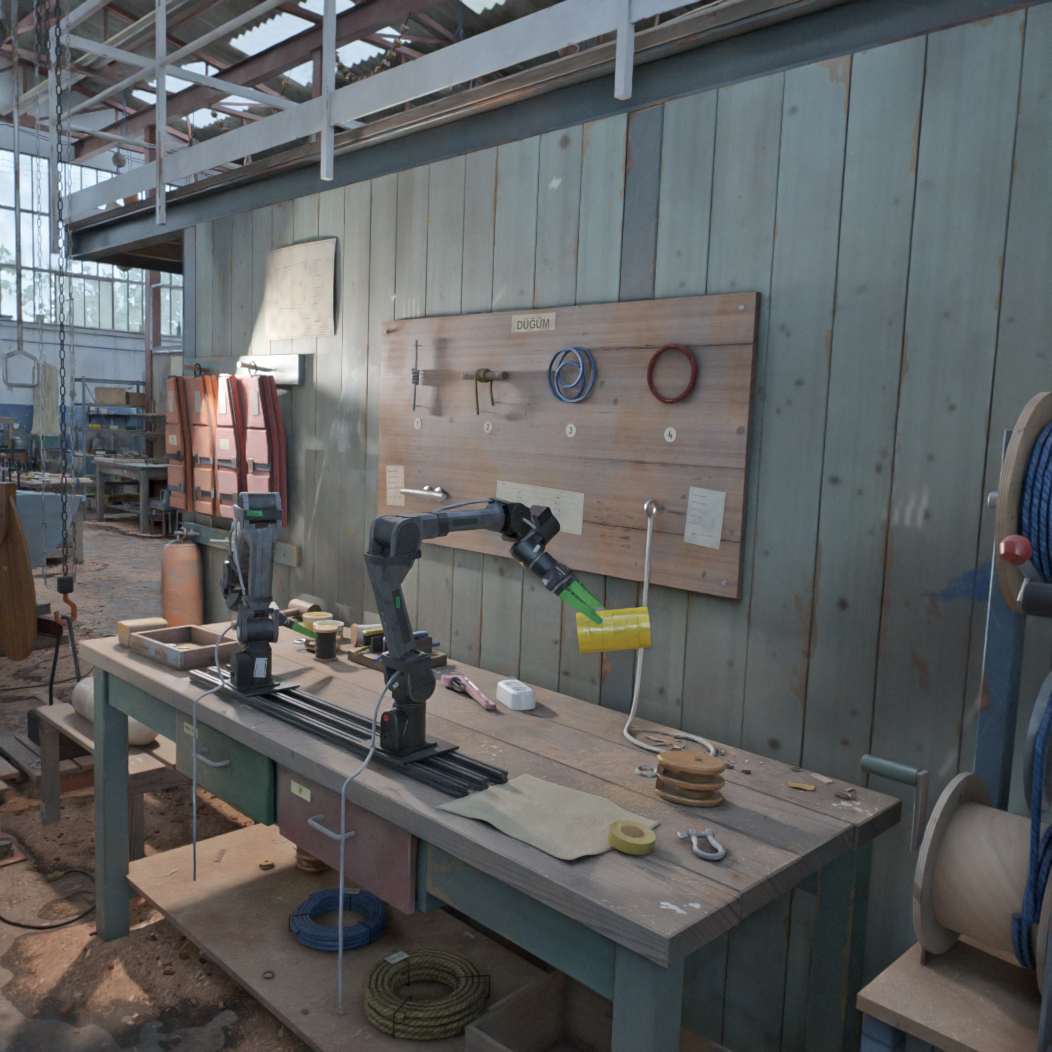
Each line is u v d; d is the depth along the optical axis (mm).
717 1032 2056
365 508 2884
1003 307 1576
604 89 2209
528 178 2332
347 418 2927
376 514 2845
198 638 2600
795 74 1818
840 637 1809
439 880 1591
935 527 1673
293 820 1879
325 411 3012
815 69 1789
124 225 4127
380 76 2671
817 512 1830
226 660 2436
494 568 2487
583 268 2221
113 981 2486
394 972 2159
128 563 9255
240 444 3211
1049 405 1240
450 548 2610
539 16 2233
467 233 2499
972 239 1605
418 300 2657
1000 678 1303
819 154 1791
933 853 1143
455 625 2611
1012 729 1317
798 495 1856
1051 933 1013
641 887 1329
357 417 2889
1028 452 1200
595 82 2227
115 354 14893
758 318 1894
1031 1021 1089
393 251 2726
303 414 3104
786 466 1872
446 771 1712
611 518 2170
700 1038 1773
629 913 1257
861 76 1727
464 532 2534
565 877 1350
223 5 11246
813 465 1831
